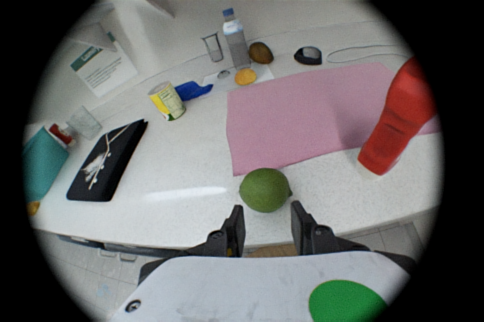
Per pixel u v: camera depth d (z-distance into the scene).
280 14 0.427
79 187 0.366
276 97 0.369
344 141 0.243
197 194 0.277
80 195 0.346
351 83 0.326
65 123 0.755
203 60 0.551
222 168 0.295
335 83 0.342
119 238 0.268
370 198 0.184
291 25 0.454
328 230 0.079
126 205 0.314
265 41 0.494
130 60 0.528
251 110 0.365
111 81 0.589
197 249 0.084
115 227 0.287
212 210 0.251
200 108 0.449
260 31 0.478
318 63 0.406
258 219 0.221
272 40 0.490
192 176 0.305
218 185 0.276
